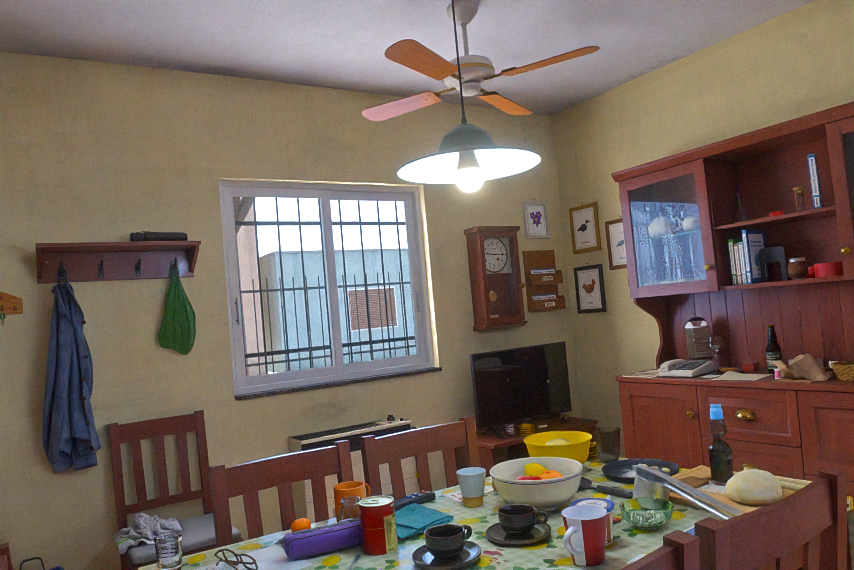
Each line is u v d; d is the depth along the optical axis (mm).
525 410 3715
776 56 3038
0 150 2631
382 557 1382
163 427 2840
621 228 3896
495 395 3608
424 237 3777
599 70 3578
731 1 2824
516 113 3122
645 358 3804
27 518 2565
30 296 2647
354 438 3188
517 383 3701
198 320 3010
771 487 1416
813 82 2898
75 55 2781
